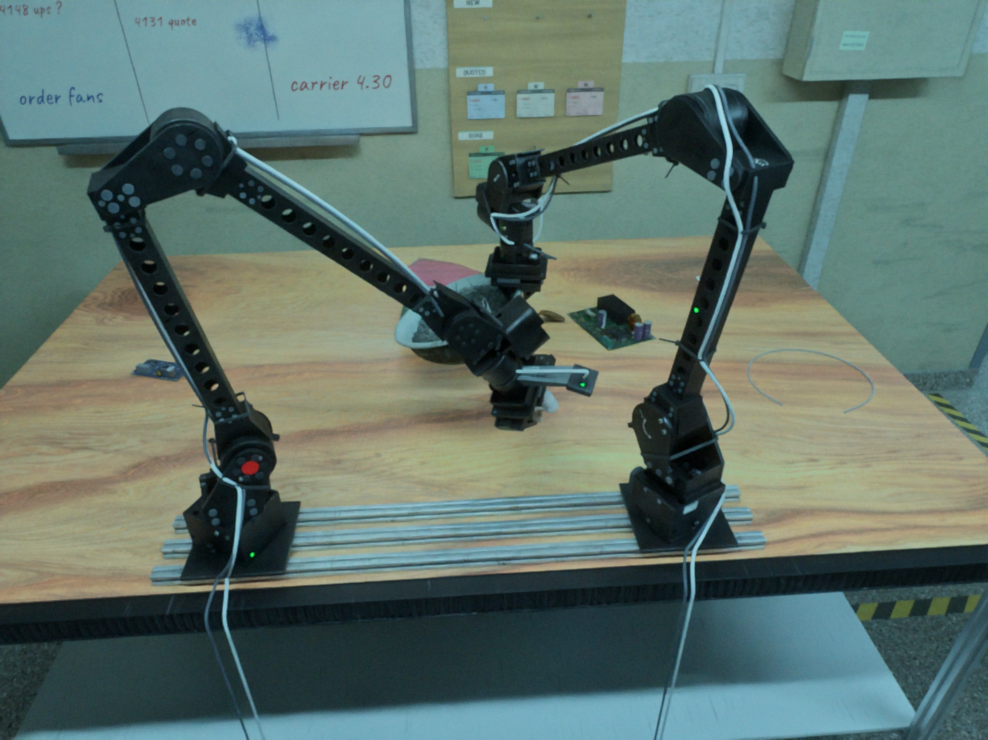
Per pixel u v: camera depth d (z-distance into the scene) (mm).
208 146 682
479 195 1185
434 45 1876
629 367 1399
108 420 1270
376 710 1372
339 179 2050
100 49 1801
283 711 1373
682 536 970
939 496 1078
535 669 1443
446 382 1361
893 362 2587
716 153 713
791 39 1919
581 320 1556
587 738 1320
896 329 2507
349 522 1041
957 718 1577
